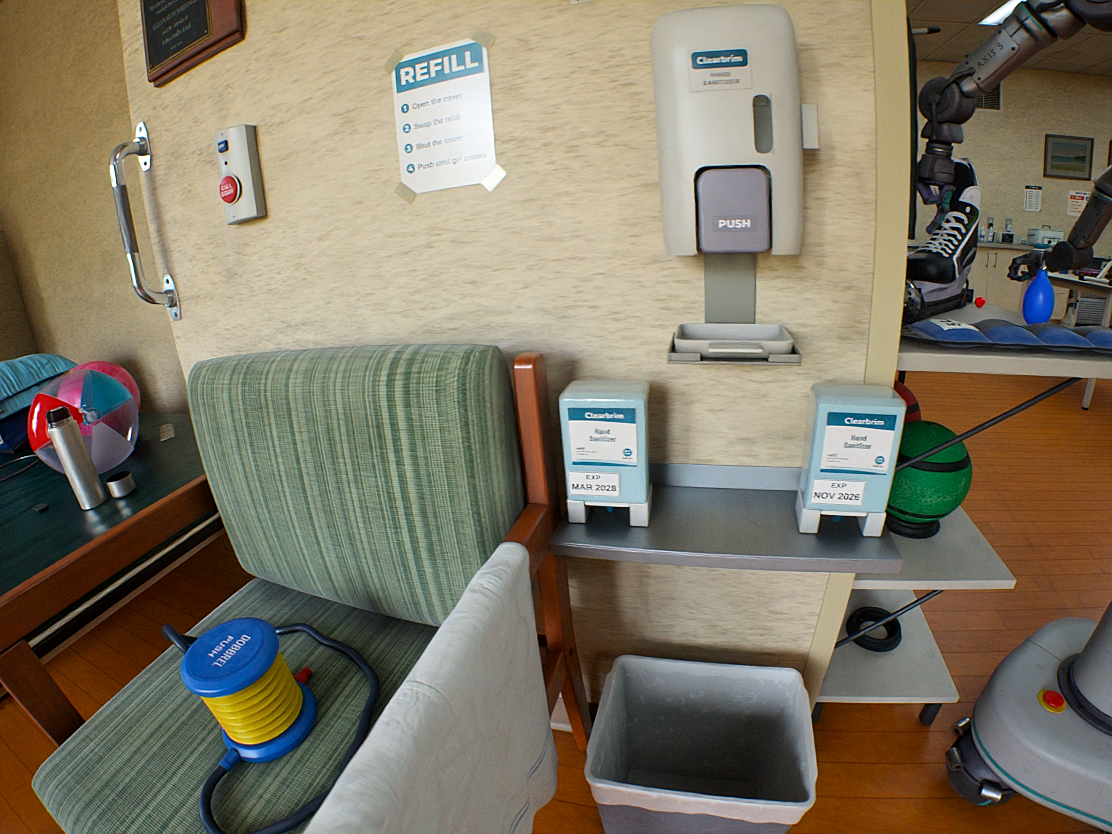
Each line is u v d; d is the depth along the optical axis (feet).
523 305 2.032
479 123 1.779
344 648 1.900
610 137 1.686
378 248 2.108
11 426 4.368
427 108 1.802
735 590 2.281
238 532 2.215
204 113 2.072
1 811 1.967
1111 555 3.558
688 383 1.969
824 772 2.460
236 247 2.328
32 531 2.662
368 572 1.952
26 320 7.380
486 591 1.381
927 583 2.155
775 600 2.243
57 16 4.552
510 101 1.721
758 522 1.816
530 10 1.559
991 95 12.491
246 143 1.997
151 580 2.766
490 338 2.129
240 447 1.982
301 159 2.036
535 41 1.605
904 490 2.371
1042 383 8.406
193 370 2.066
